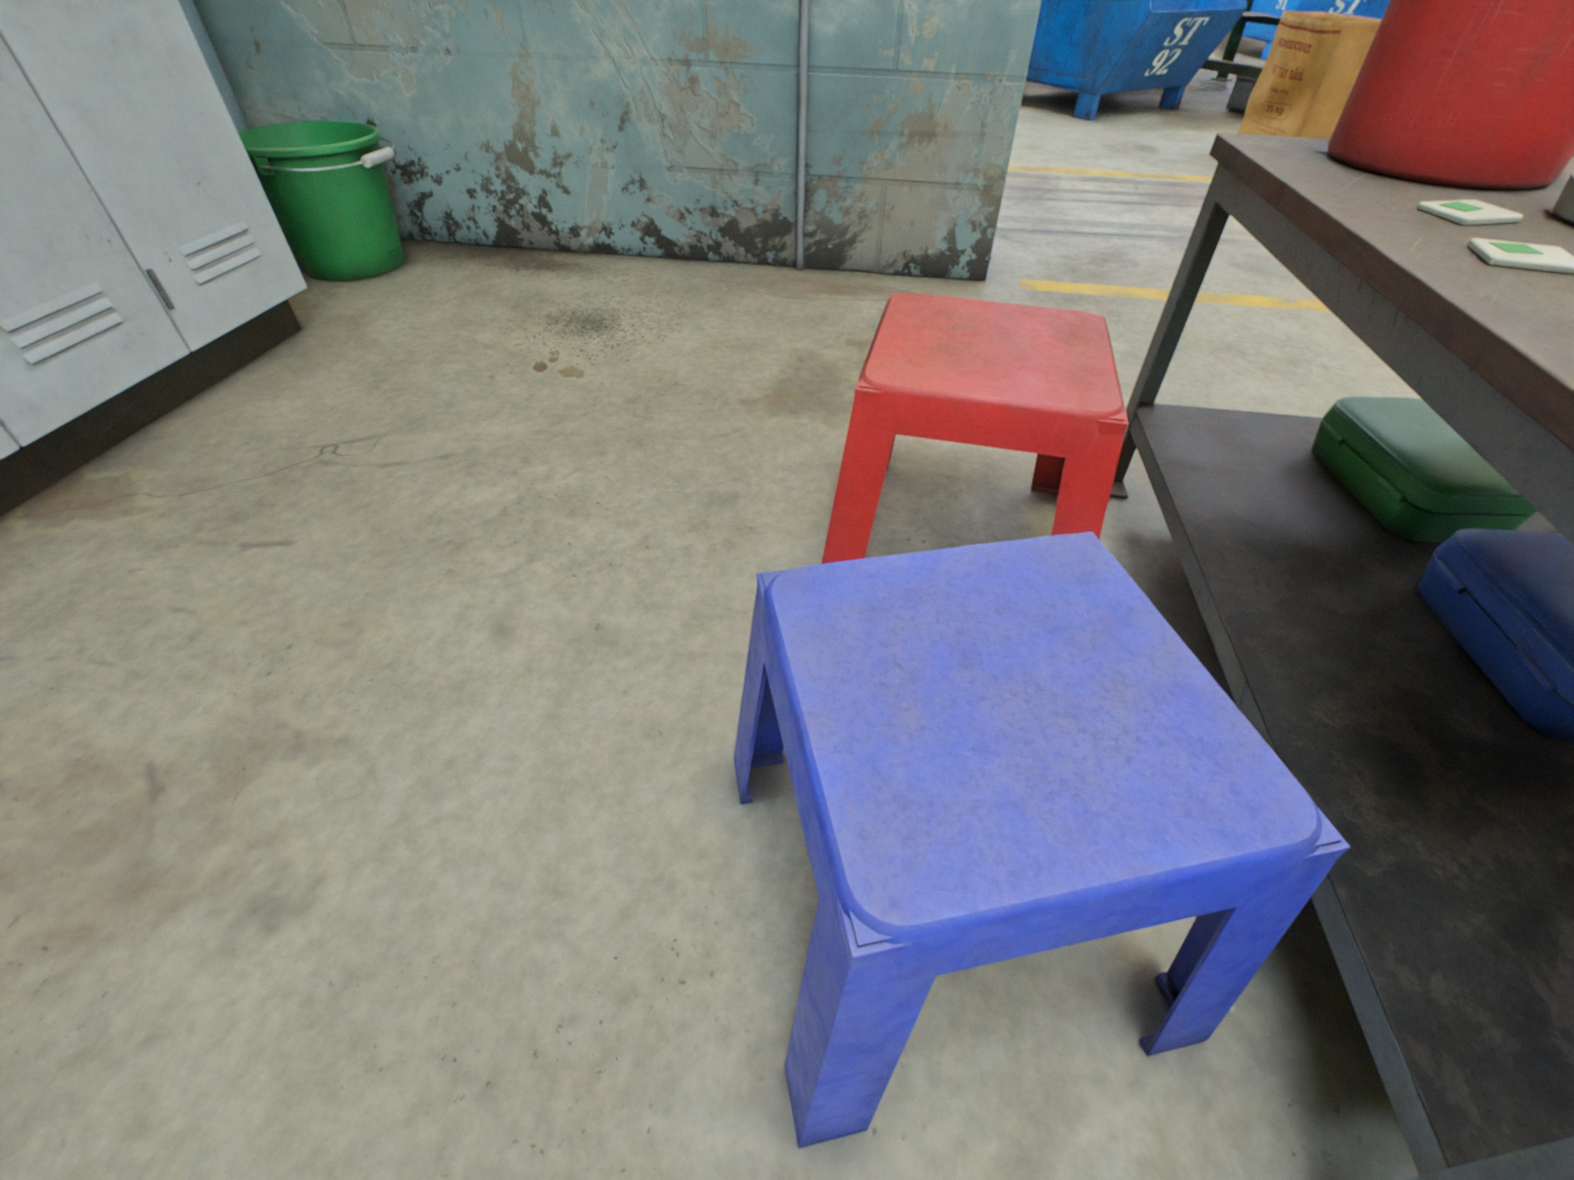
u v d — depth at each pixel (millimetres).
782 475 1091
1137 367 1393
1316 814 374
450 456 1108
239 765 699
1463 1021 430
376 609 860
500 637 831
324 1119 495
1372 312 511
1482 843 516
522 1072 518
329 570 910
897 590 493
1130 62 3100
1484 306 421
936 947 335
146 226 1074
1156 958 586
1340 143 682
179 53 1093
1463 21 570
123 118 1026
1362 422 823
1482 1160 358
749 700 586
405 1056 524
